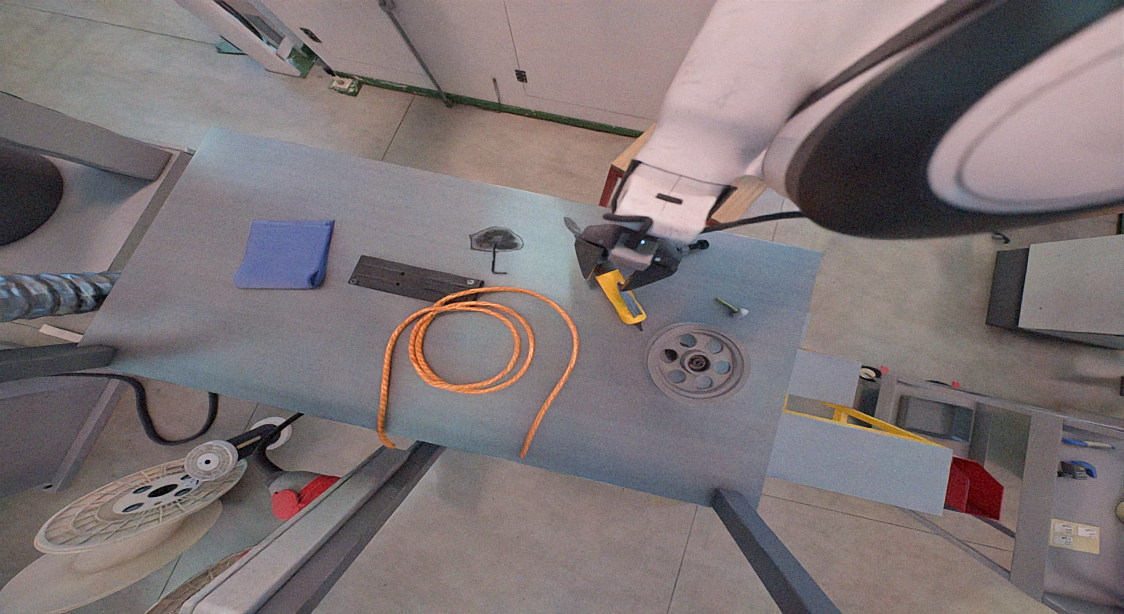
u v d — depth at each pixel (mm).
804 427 555
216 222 383
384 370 348
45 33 1358
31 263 455
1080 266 989
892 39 86
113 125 1291
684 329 306
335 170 394
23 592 719
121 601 1023
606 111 1156
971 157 63
